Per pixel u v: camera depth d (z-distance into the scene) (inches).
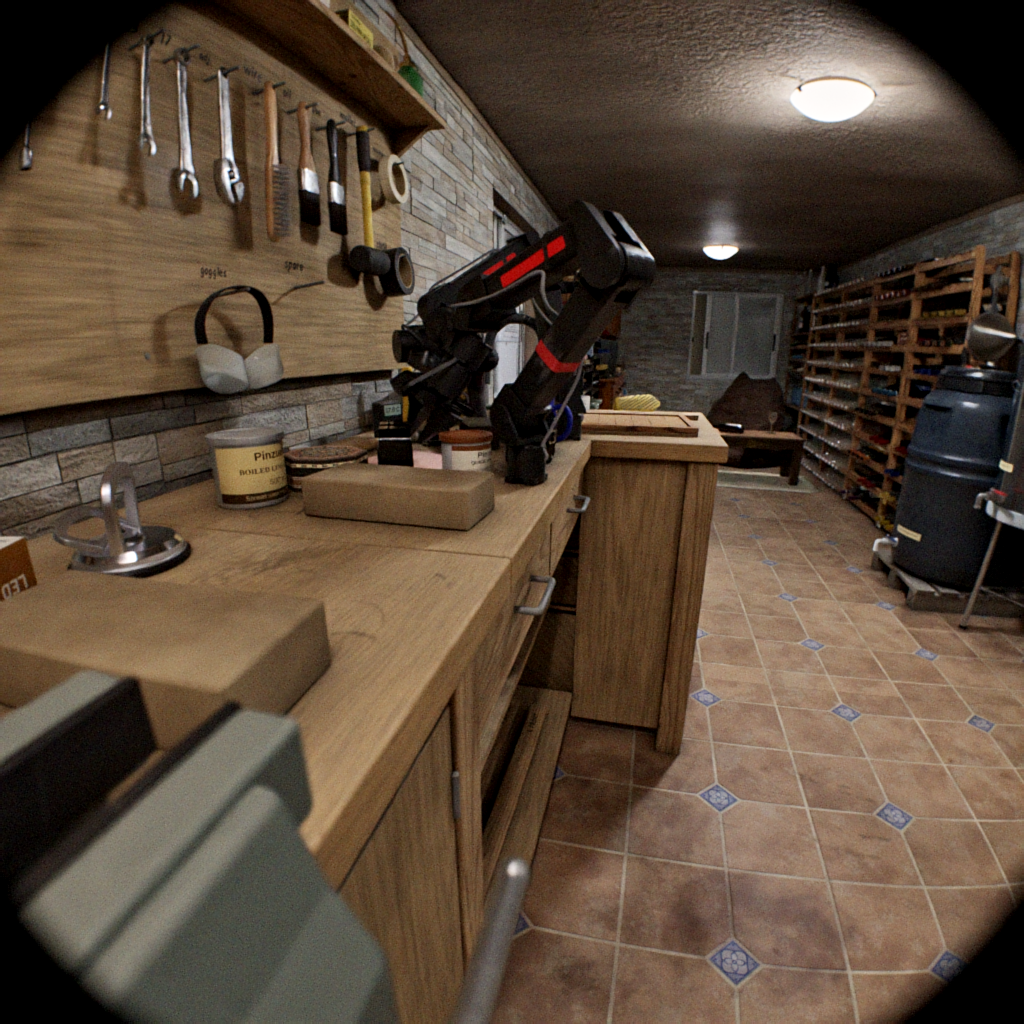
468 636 16.73
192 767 4.28
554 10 51.95
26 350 21.40
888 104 65.48
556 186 118.87
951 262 102.86
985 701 66.17
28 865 4.21
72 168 21.73
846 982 34.37
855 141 81.98
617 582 55.78
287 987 3.76
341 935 4.41
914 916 38.78
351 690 13.15
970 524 86.19
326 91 40.04
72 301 23.26
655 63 62.90
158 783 4.12
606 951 38.52
